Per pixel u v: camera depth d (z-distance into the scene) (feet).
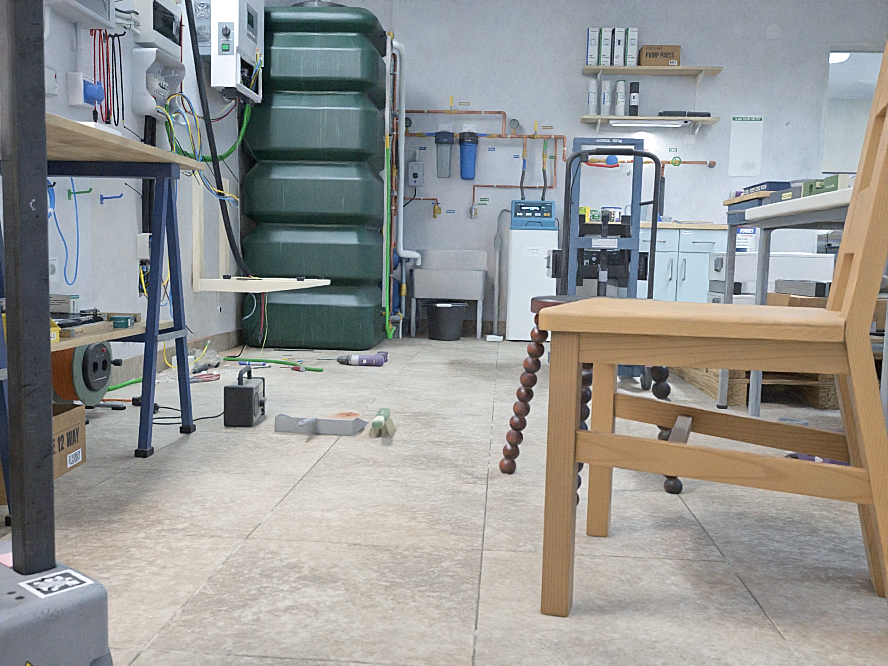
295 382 11.423
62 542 4.979
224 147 14.693
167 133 11.713
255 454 7.275
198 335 13.724
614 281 12.715
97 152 6.662
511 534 5.327
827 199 6.359
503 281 19.405
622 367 12.103
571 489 4.032
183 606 4.127
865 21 18.299
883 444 3.734
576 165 11.891
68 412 6.518
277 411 9.287
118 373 10.815
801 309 4.509
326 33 15.016
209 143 12.535
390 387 11.196
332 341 15.305
